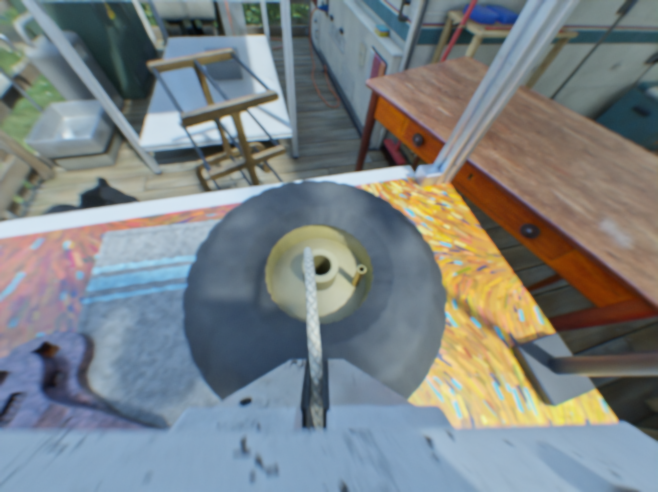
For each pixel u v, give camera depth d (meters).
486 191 0.641
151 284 0.269
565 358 0.231
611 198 0.567
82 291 0.263
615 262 0.465
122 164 1.507
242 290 0.191
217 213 0.334
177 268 0.282
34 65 1.439
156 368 0.226
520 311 0.287
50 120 1.405
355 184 0.388
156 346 0.236
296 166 1.608
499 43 1.326
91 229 0.306
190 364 0.230
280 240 0.239
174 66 0.875
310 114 1.959
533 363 0.245
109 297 0.258
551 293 1.227
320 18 2.332
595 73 1.687
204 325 0.175
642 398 0.989
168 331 0.244
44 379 0.196
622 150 0.685
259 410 0.058
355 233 0.238
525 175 0.590
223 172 0.904
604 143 0.698
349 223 0.241
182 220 0.323
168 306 0.258
